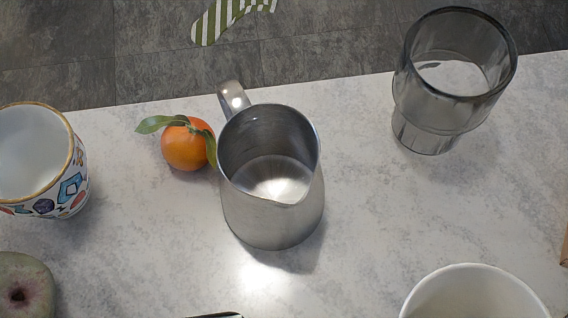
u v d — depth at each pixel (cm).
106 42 165.3
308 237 48.0
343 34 165.8
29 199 39.8
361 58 162.6
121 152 51.1
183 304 46.0
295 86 53.6
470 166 50.4
